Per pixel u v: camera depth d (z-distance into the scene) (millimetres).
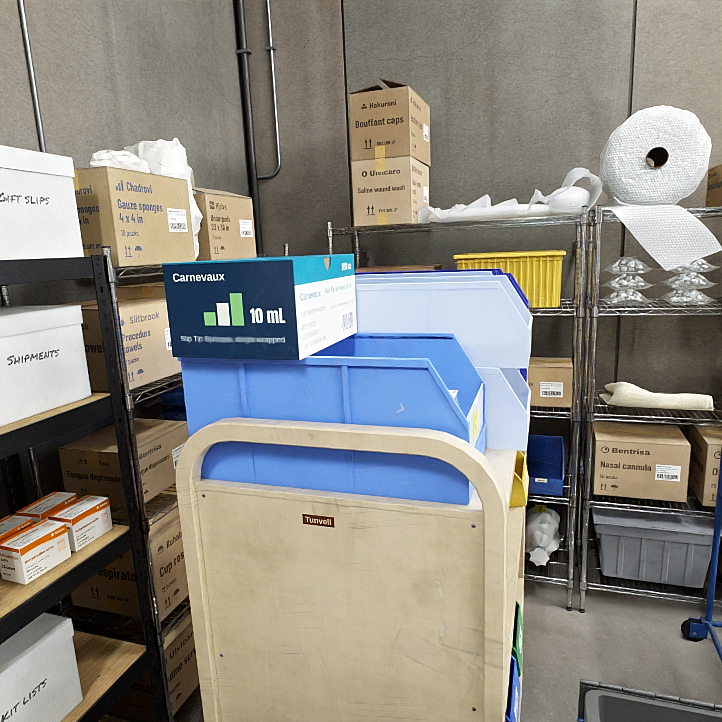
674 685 2298
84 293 2284
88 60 2275
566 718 2162
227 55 3248
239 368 1025
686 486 2562
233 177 3341
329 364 966
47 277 1377
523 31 2882
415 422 948
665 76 2735
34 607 1364
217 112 3164
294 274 924
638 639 2569
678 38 2687
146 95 2606
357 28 3131
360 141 2633
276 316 945
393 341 1204
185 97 2884
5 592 1388
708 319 2897
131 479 1672
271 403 1028
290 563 1044
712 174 2512
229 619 1119
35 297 2065
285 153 3412
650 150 2289
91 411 1522
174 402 2229
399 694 1030
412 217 2642
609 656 2472
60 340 1490
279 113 3372
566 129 2916
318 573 1029
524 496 1684
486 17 2921
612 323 3043
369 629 1020
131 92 2512
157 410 2733
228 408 1059
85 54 2259
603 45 2787
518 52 2910
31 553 1429
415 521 945
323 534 1008
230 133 3298
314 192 3407
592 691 1178
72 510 1599
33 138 2041
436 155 3143
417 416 945
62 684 1511
